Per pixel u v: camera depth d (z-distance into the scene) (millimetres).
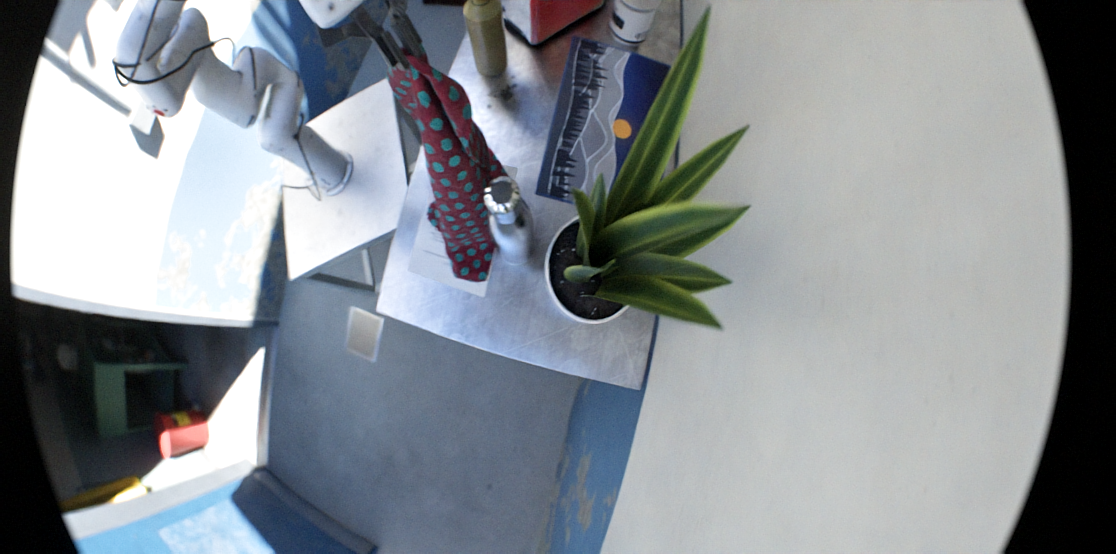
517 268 599
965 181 63
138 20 102
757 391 258
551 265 480
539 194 620
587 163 631
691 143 584
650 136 220
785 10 264
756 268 309
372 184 783
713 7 508
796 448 181
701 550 245
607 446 702
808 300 215
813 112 227
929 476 56
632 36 659
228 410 1294
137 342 1140
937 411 67
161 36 150
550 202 620
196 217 777
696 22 612
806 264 225
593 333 581
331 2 172
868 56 143
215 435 1252
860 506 98
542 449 1334
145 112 414
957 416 51
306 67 1220
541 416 1360
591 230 344
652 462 446
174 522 452
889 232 132
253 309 1193
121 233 408
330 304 1427
